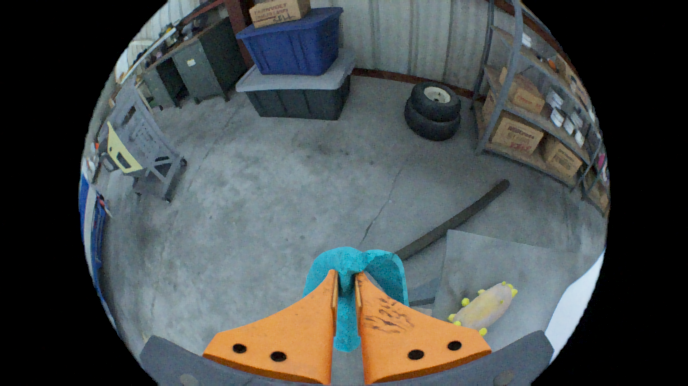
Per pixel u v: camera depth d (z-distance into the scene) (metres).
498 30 0.720
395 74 1.775
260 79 1.366
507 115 1.049
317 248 1.194
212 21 1.374
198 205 1.386
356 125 1.560
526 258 0.282
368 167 1.393
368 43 1.557
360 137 1.506
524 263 0.279
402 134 1.493
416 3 1.072
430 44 1.378
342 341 0.114
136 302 1.016
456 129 1.370
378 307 0.076
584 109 0.439
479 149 1.307
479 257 0.299
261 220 1.294
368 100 1.677
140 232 1.332
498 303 0.219
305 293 0.257
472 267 0.294
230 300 1.081
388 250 1.157
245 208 1.339
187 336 0.947
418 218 1.219
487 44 0.959
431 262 1.102
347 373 0.867
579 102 0.460
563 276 0.238
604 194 0.667
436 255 1.116
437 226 1.187
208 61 1.415
